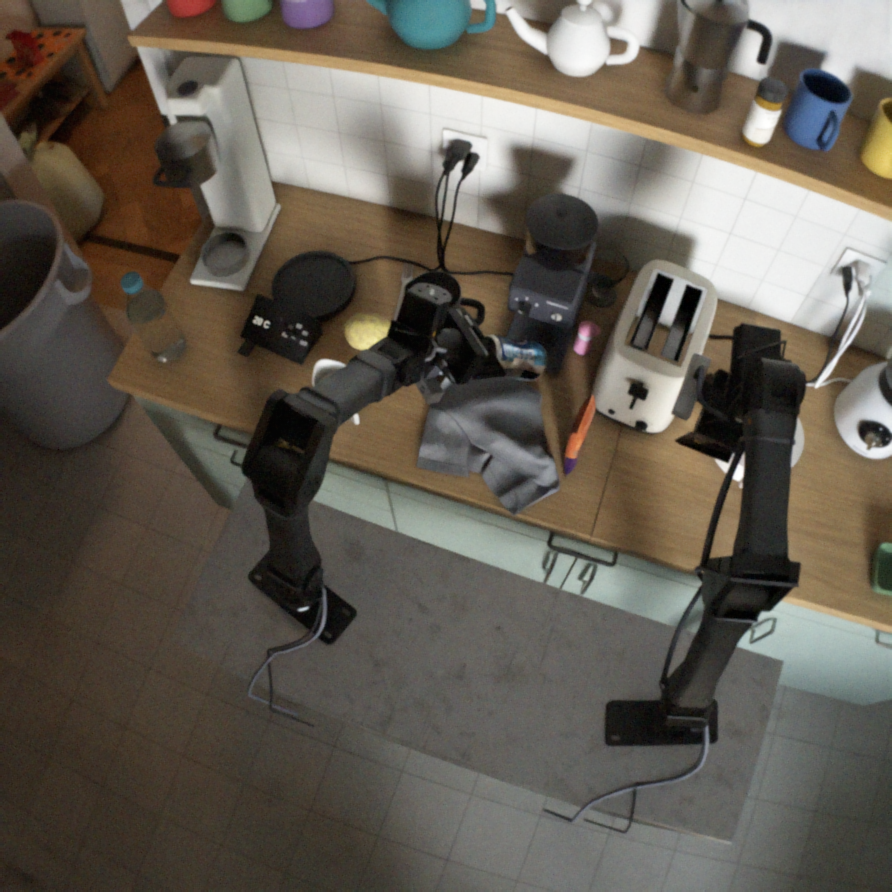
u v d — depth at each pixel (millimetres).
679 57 942
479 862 1862
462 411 1396
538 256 1263
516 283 1302
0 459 2365
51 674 2062
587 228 1218
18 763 1938
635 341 1347
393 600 1242
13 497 2306
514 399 1412
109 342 2273
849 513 1331
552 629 1220
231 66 1229
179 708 2035
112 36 2949
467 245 1588
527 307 1315
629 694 1173
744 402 912
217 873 1834
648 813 1089
